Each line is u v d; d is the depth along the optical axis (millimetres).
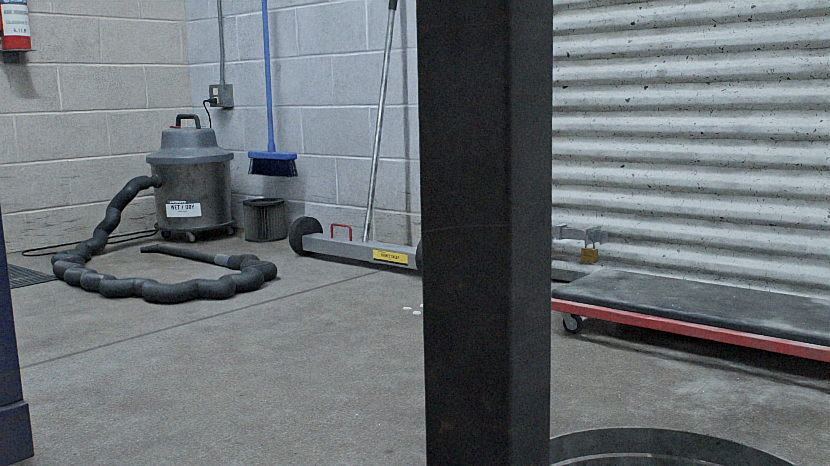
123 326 2144
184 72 3769
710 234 2165
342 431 1443
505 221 325
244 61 3501
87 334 2079
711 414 1476
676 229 2232
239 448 1384
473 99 326
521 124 324
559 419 1471
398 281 2574
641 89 2251
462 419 357
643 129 2246
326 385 1672
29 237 3293
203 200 3306
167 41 3685
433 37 336
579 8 2342
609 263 2402
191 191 3280
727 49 2069
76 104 3388
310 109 3253
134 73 3575
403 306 2273
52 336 2070
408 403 1564
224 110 3650
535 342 349
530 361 347
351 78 3070
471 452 357
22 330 2131
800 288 2045
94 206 3494
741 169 2099
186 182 3269
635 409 1507
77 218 3441
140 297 2452
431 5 334
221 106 3558
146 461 1343
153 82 3652
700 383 1630
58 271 2690
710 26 2097
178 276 2727
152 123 3668
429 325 362
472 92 326
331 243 2871
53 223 3363
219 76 3635
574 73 2366
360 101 3056
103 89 3472
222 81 3582
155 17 3626
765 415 1465
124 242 3400
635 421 1453
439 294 355
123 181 3587
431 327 361
